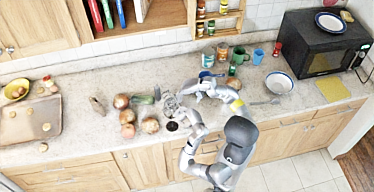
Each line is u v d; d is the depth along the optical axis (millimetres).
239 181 2255
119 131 1532
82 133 1528
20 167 1515
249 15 1758
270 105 1612
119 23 1373
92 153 1478
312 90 1673
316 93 1657
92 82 1761
